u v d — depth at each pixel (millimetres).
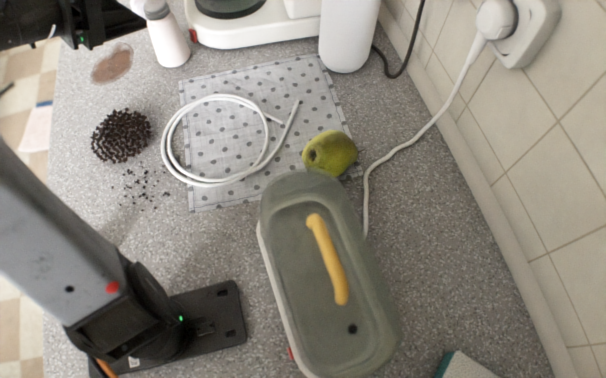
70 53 609
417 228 457
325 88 559
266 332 404
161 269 437
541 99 338
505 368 380
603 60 258
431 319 407
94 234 263
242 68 580
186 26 630
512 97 379
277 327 406
